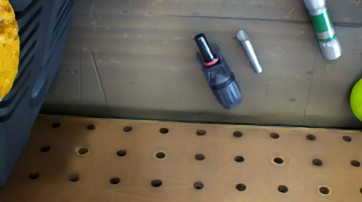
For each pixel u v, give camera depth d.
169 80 0.346
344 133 0.323
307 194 0.275
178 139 0.315
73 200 0.267
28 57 0.203
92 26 0.324
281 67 0.335
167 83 0.348
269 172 0.290
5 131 0.206
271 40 0.323
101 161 0.295
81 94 0.358
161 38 0.327
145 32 0.325
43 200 0.266
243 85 0.346
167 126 0.327
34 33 0.201
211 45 0.328
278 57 0.331
